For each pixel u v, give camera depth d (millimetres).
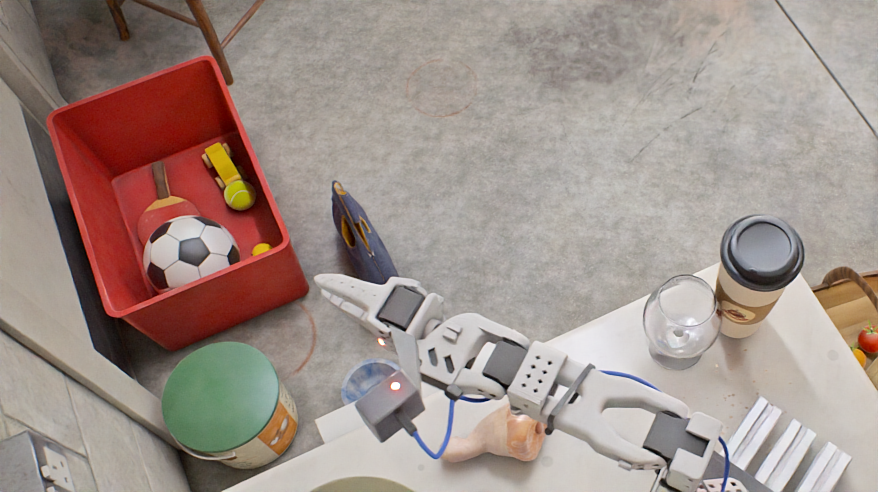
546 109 2169
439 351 698
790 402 998
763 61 2252
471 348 701
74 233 1869
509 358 700
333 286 706
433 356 699
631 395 698
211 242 1811
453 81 2192
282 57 2204
